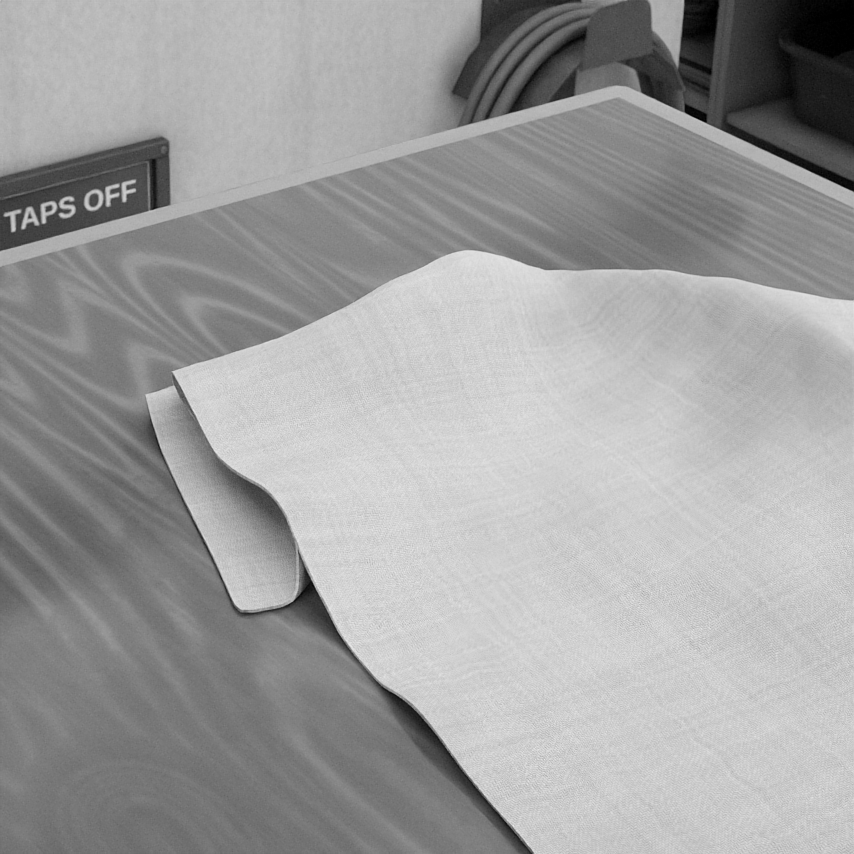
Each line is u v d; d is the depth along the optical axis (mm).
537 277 629
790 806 463
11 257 681
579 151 764
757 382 581
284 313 652
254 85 2194
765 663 507
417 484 554
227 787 465
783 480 548
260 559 537
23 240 2093
